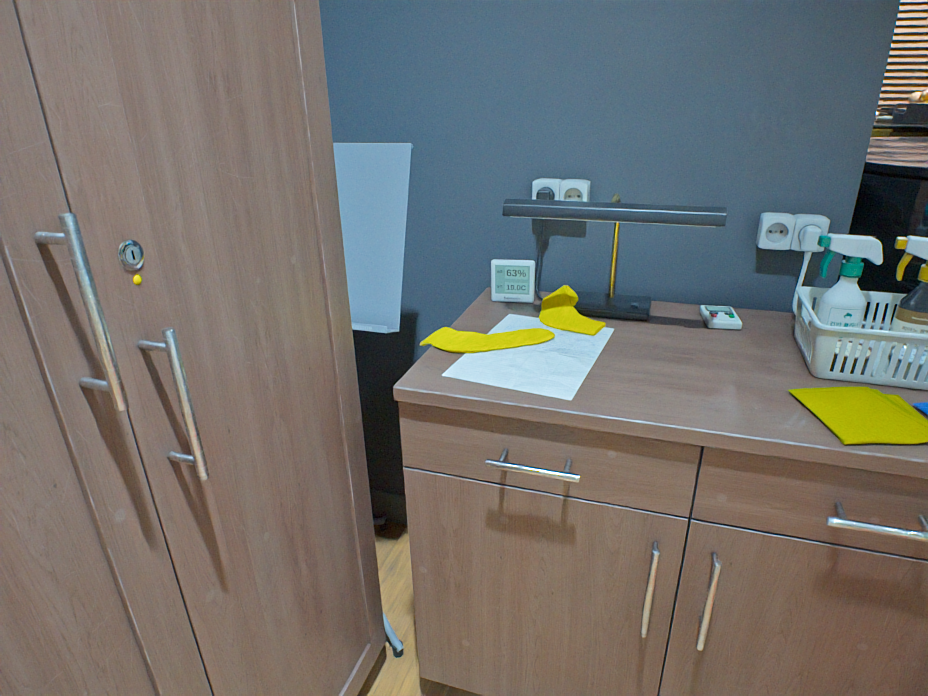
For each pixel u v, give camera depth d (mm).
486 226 1292
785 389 860
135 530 577
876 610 798
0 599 462
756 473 775
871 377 863
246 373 726
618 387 876
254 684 800
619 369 932
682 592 888
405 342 1477
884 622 802
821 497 760
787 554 808
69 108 465
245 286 707
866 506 745
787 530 793
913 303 911
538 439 861
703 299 1207
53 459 495
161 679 631
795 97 1021
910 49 3889
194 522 656
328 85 1278
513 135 1198
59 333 480
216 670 719
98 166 496
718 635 899
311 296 846
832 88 998
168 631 634
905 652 809
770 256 1135
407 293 1420
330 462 952
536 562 955
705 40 1030
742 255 1150
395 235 1048
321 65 792
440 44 1172
